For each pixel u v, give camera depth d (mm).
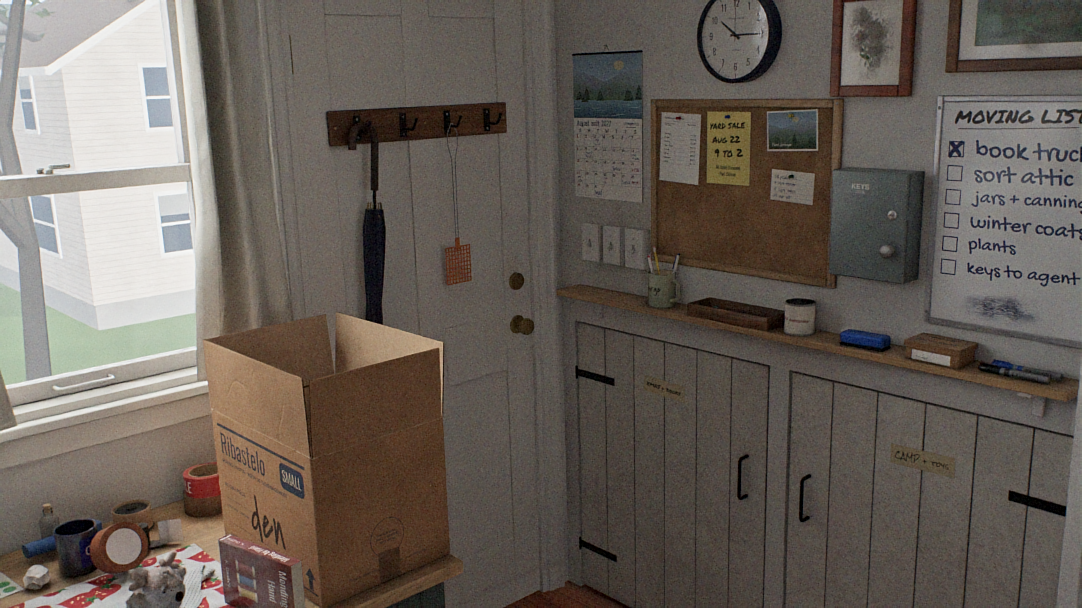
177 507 2347
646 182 2835
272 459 1918
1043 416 2114
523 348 3129
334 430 1827
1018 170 2055
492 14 2845
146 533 2123
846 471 2510
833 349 2345
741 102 2526
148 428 2313
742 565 2826
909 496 2390
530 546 3288
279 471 1904
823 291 2463
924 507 2366
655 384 2955
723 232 2648
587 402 3196
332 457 1837
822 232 2422
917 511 2381
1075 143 1965
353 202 2634
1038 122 2009
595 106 2924
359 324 2201
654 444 3003
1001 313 2134
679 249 2773
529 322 3049
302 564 1904
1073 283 2014
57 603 1925
